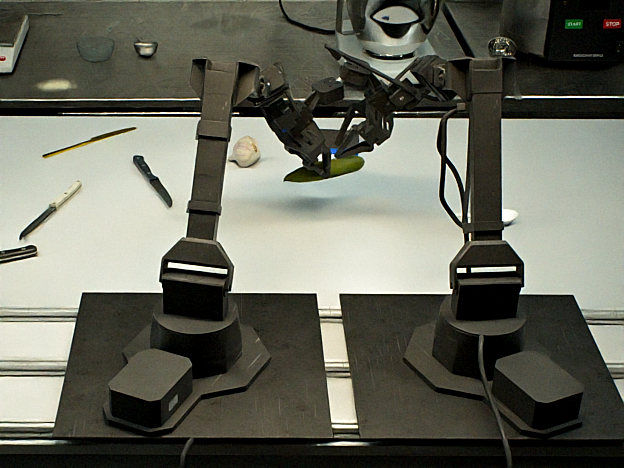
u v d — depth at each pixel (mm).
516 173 2382
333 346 1849
